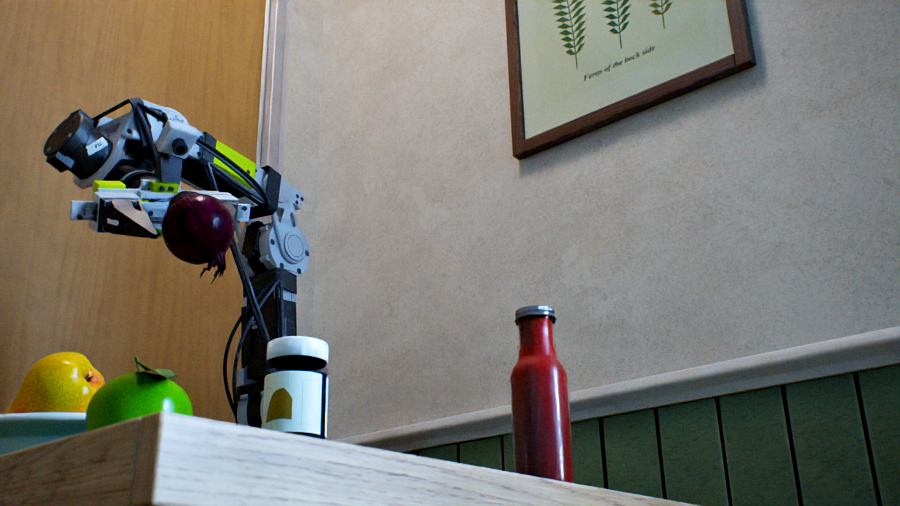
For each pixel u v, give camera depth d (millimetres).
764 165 1403
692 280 1431
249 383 1263
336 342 1947
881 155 1288
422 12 2054
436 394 1720
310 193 2115
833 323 1270
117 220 977
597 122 1613
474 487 669
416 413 1741
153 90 1914
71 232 1690
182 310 1827
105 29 1863
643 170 1547
